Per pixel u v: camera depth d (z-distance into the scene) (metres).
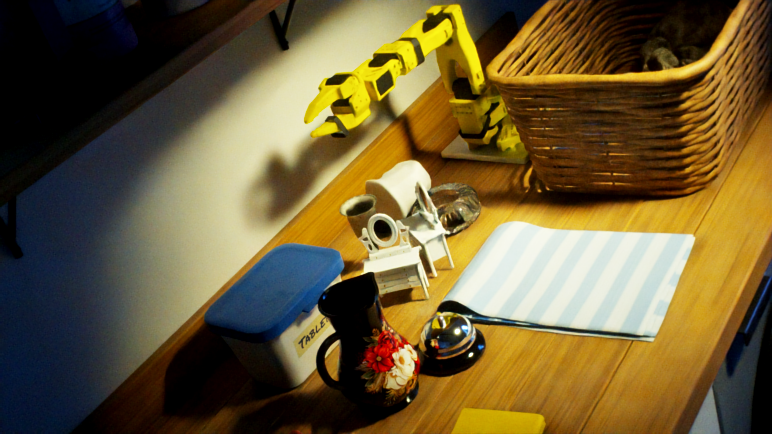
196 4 1.090
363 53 1.567
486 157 1.568
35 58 1.104
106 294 1.205
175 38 1.024
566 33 1.555
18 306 1.110
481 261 1.301
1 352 1.097
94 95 0.945
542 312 1.200
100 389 1.208
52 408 1.156
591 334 1.150
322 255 1.258
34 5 0.980
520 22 1.953
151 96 0.954
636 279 1.201
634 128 1.288
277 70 1.415
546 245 1.317
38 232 1.124
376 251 1.302
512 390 1.113
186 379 1.292
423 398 1.146
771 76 1.533
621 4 1.658
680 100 1.236
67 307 1.162
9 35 1.077
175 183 1.279
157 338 1.274
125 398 1.215
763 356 1.483
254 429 1.189
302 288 1.203
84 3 0.976
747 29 1.348
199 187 1.313
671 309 1.148
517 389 1.112
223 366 1.317
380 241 1.293
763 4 1.410
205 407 1.254
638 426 1.012
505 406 1.094
